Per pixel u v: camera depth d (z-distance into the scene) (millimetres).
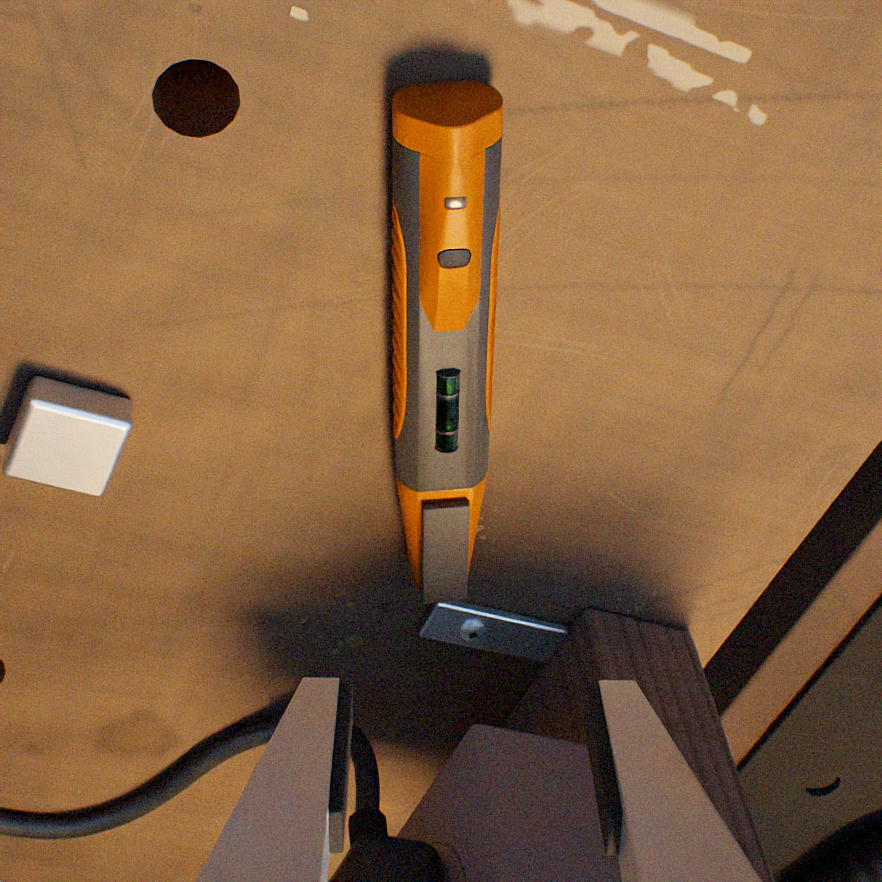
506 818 416
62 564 447
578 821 427
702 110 380
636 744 224
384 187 382
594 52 367
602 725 230
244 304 399
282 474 437
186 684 486
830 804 608
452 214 362
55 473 410
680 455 452
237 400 418
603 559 475
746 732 579
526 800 424
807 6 366
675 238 403
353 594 471
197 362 408
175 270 390
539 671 502
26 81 352
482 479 428
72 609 459
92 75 354
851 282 420
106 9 344
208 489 437
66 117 359
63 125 361
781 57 374
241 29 351
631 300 414
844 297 423
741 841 436
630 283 411
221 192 377
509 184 386
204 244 386
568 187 389
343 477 440
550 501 457
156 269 389
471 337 393
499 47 363
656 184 392
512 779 428
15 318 392
